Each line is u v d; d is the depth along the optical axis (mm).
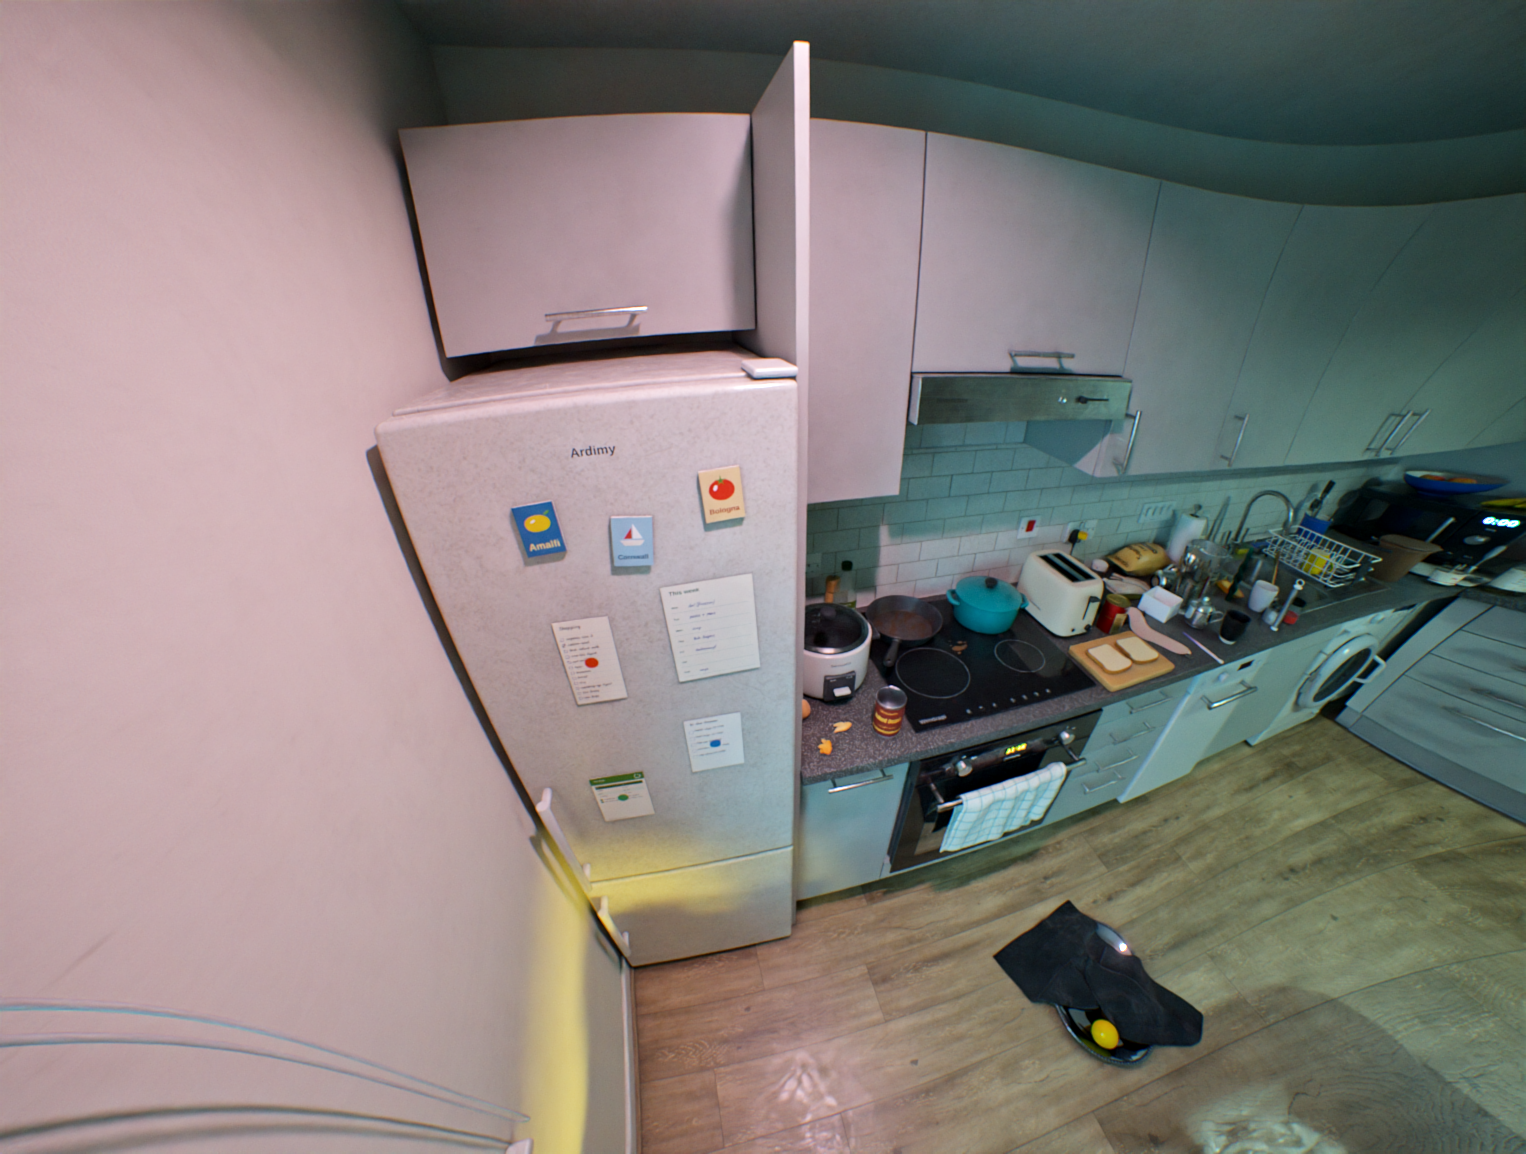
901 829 1366
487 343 770
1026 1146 1010
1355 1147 1039
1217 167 1153
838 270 840
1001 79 922
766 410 630
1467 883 1502
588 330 801
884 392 978
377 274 577
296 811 361
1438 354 1301
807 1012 1325
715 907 1280
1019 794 1241
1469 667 1690
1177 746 1654
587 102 840
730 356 833
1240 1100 1070
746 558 735
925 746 1153
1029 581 1572
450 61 751
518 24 700
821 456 1019
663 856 1090
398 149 621
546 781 881
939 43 795
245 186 368
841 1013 1318
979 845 1524
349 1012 364
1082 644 1423
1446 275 1143
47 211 260
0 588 219
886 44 810
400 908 471
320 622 440
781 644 835
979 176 794
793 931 1553
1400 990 1258
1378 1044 1168
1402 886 1479
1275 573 1828
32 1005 193
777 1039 1258
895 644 1389
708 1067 1191
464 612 673
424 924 506
